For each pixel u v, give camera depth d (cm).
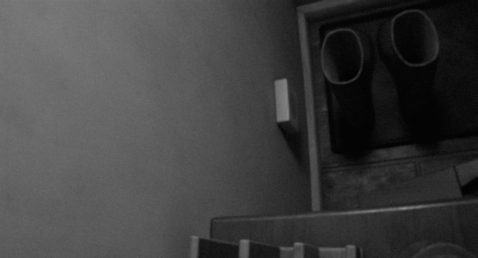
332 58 92.8
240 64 67.5
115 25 38.0
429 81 79.5
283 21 102.9
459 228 29.2
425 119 99.1
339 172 109.8
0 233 24.0
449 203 30.1
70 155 30.5
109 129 35.0
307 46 119.9
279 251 34.8
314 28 127.0
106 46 36.3
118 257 33.4
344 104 90.7
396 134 104.3
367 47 111.4
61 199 29.0
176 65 47.4
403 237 31.2
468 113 95.9
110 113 35.5
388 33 108.4
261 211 66.8
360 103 89.7
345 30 84.7
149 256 37.3
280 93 83.5
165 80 44.7
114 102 36.2
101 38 35.8
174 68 46.9
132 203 36.3
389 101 107.9
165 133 43.1
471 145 93.8
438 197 90.1
